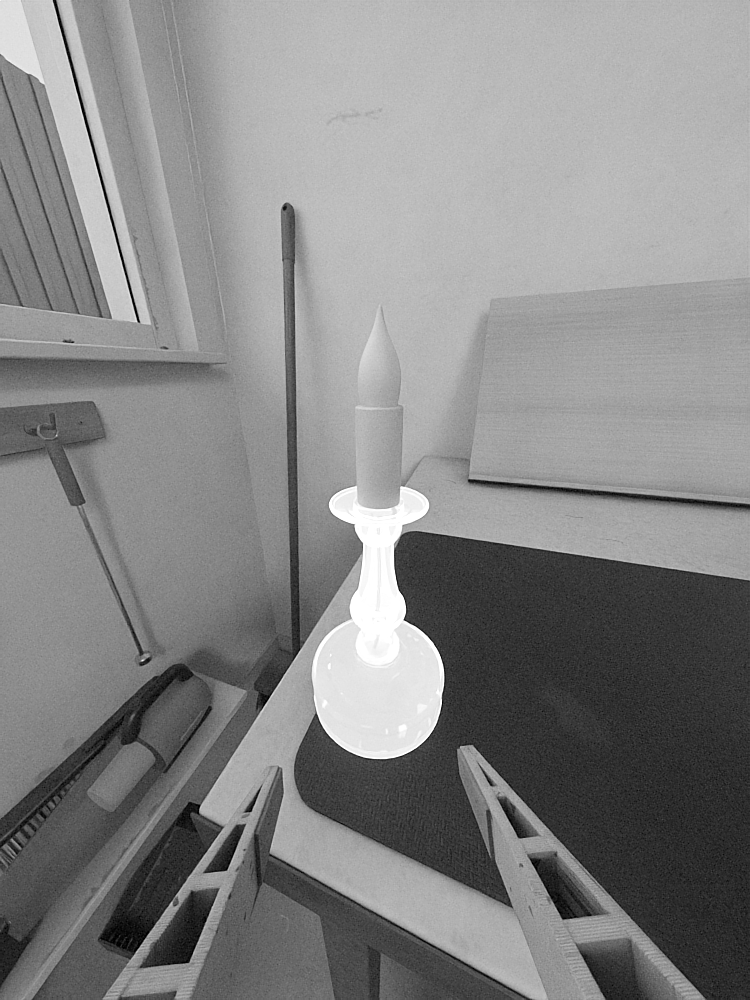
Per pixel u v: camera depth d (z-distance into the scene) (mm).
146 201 610
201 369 710
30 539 461
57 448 433
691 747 153
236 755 154
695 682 184
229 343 775
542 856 62
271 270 675
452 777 143
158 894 621
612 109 438
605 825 127
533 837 65
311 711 174
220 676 895
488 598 255
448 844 123
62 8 484
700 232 454
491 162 499
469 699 177
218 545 826
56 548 493
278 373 762
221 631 877
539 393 501
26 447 432
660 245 472
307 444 810
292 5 507
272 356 750
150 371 600
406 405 688
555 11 423
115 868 443
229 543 865
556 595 257
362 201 575
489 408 522
